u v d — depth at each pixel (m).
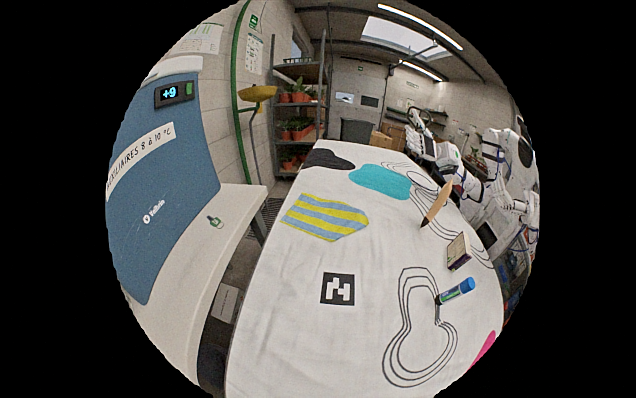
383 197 0.428
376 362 0.100
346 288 0.205
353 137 1.769
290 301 0.182
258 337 0.125
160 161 0.108
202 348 0.210
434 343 0.097
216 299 0.525
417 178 0.598
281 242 0.273
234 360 0.080
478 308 0.104
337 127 3.768
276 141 1.420
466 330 0.081
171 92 0.068
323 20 0.821
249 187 0.321
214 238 0.190
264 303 0.172
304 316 0.164
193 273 0.131
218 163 0.689
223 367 0.230
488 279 0.149
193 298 0.102
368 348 0.121
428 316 0.144
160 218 0.121
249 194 0.297
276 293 0.189
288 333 0.140
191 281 0.120
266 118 1.183
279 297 0.184
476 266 0.198
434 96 2.340
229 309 0.506
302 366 0.099
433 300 0.167
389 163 0.712
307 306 0.178
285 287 0.200
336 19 0.770
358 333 0.143
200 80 0.301
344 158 0.687
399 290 0.196
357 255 0.260
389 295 0.191
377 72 2.478
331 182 0.477
